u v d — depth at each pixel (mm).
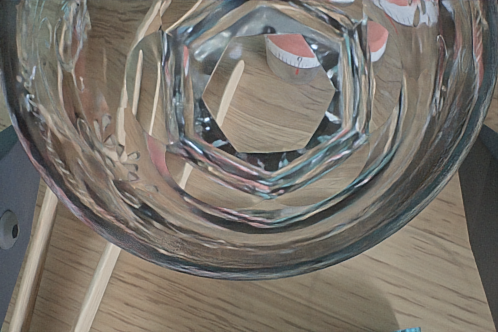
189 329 266
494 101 281
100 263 257
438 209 271
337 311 264
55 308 272
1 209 110
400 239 270
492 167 110
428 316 261
